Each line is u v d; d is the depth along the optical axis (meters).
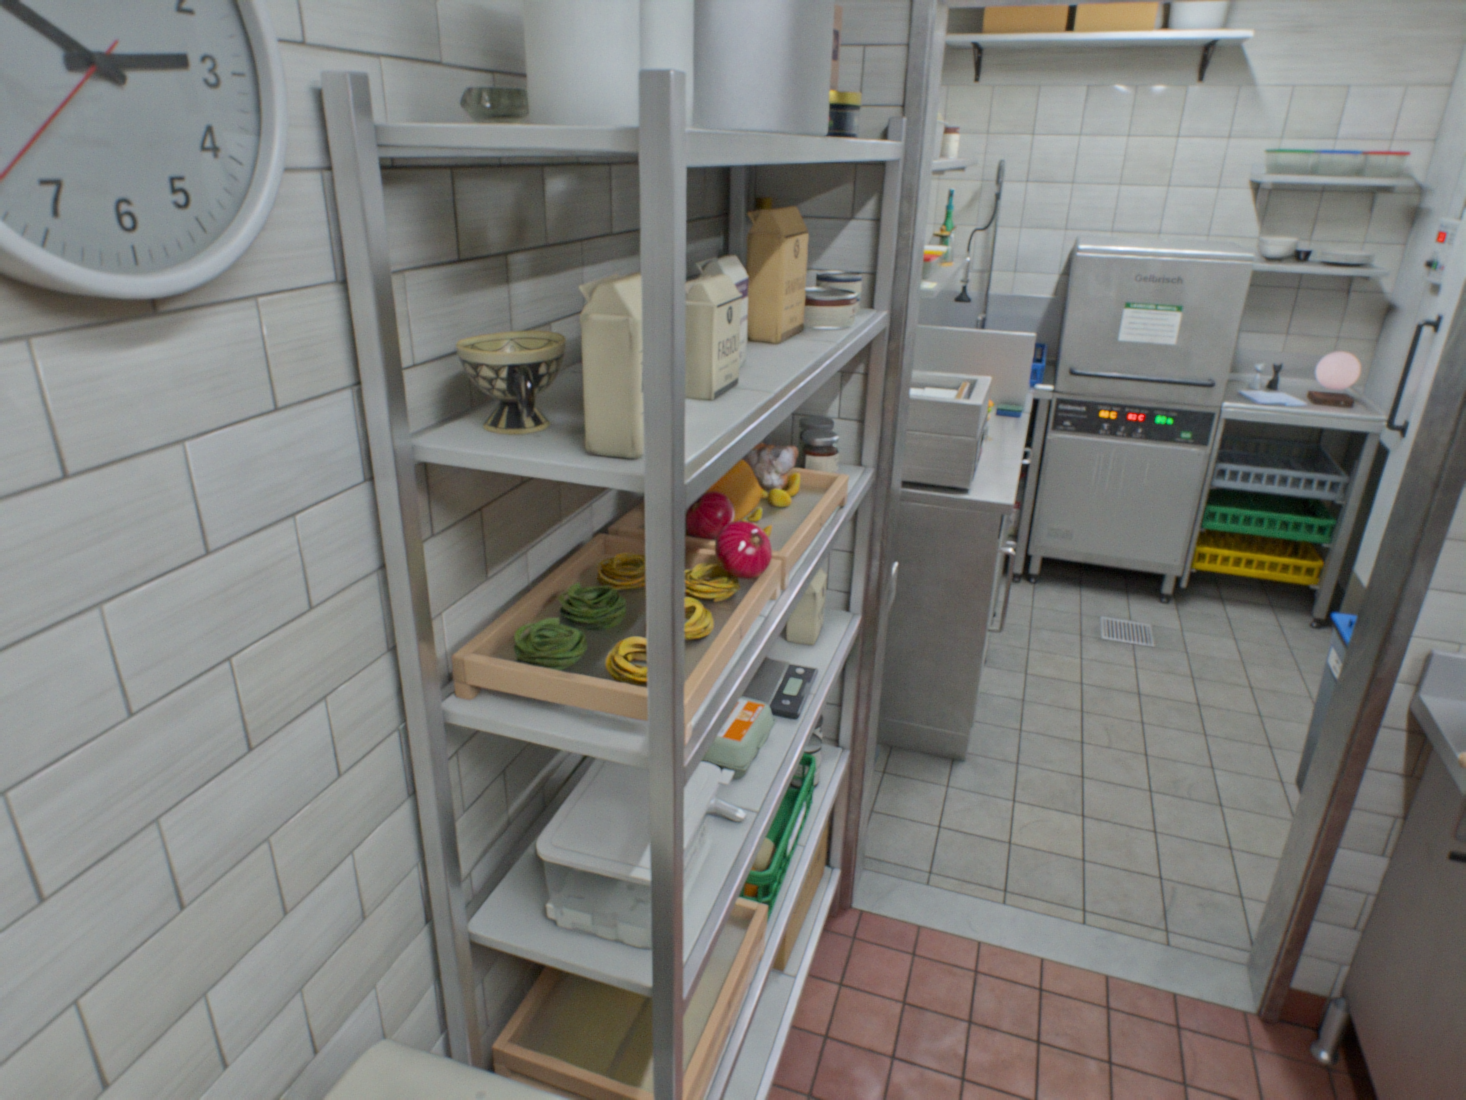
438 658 1.133
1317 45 3.763
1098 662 3.636
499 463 0.931
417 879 1.161
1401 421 3.462
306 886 0.966
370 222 0.850
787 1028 1.918
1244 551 4.223
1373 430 3.578
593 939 1.204
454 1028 1.249
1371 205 3.887
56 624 0.672
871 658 2.136
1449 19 3.603
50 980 0.706
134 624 0.731
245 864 0.879
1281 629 3.923
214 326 0.761
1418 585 1.705
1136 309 3.702
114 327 0.679
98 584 0.696
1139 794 2.891
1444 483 1.633
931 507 2.756
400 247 0.961
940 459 2.726
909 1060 2.032
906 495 2.768
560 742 1.041
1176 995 2.203
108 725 0.721
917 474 2.765
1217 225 4.102
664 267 0.767
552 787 1.490
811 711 1.705
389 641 1.039
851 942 2.333
